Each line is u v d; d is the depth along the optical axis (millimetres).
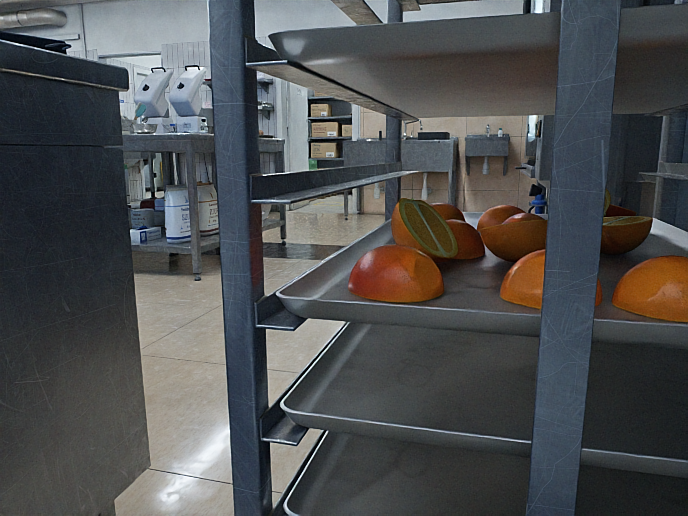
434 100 602
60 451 818
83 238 845
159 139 2994
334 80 434
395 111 719
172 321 2357
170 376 1771
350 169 605
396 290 419
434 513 441
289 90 6656
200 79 3975
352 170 614
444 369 514
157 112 4001
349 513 442
